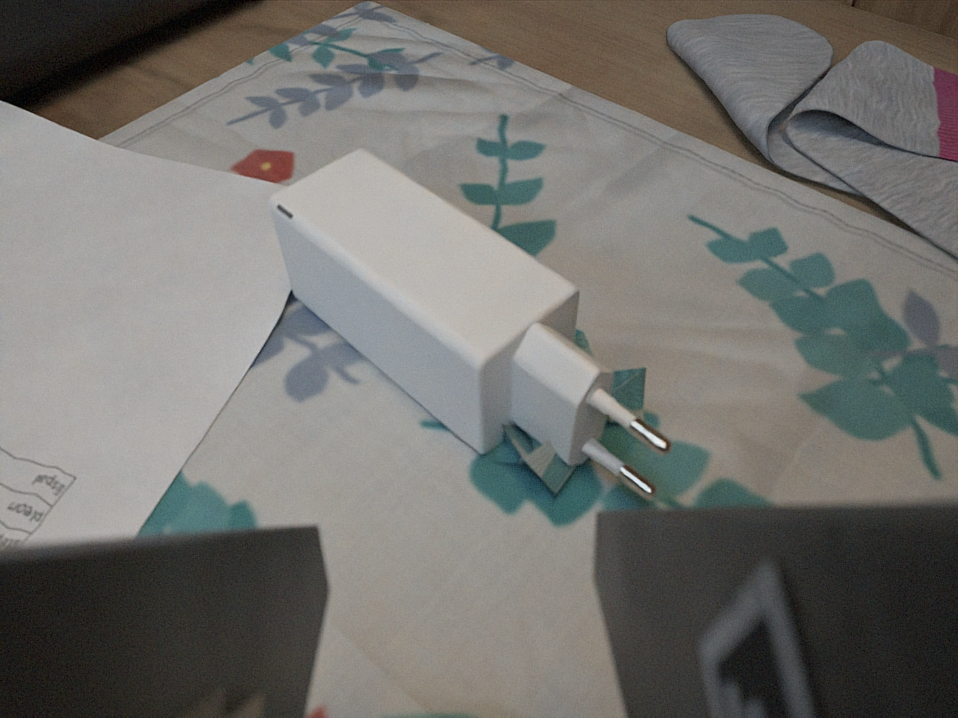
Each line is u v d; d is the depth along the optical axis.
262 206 0.245
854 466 0.182
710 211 0.241
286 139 0.270
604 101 0.281
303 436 0.189
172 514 0.176
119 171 0.259
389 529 0.173
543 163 0.258
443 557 0.168
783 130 0.266
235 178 0.255
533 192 0.248
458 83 0.291
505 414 0.178
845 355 0.203
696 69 0.286
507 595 0.163
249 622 0.064
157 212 0.244
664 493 0.178
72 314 0.216
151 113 0.282
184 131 0.274
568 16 0.327
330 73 0.297
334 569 0.167
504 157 0.261
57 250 0.234
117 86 0.298
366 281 0.174
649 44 0.311
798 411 0.192
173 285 0.223
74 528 0.173
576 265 0.226
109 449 0.187
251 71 0.299
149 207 0.246
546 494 0.178
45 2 0.265
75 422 0.192
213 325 0.213
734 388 0.196
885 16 0.336
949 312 0.213
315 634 0.089
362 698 0.150
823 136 0.260
